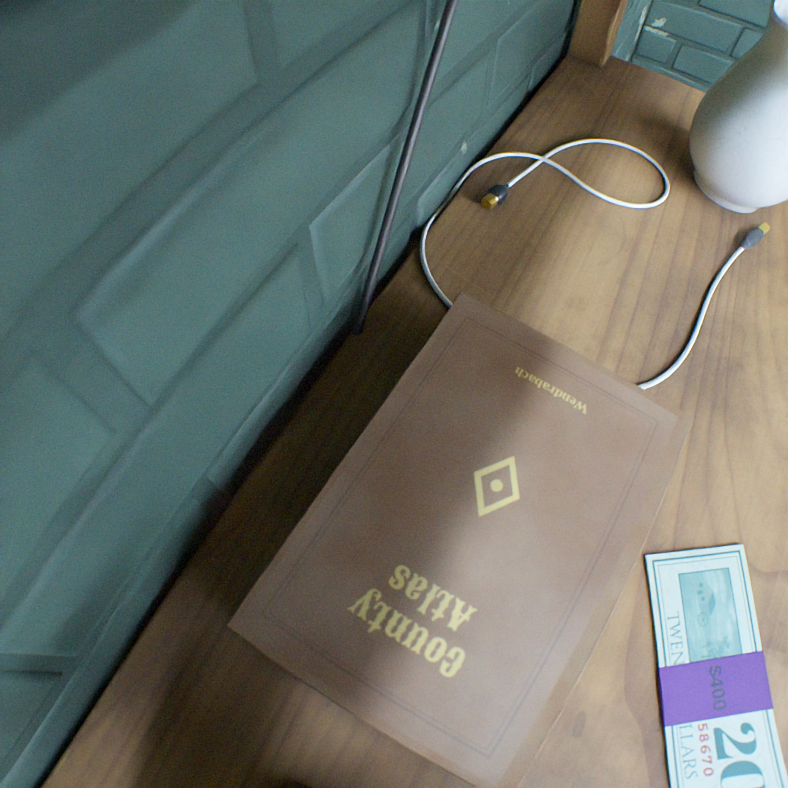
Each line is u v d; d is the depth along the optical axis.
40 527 0.172
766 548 0.282
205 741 0.244
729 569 0.276
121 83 0.118
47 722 0.224
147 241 0.159
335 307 0.325
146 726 0.245
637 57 1.098
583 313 0.352
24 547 0.167
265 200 0.204
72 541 0.190
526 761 0.211
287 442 0.314
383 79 0.232
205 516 0.295
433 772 0.238
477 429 0.279
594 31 0.459
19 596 0.175
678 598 0.270
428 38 0.250
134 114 0.128
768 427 0.315
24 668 0.194
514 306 0.353
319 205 0.250
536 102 0.454
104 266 0.151
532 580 0.246
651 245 0.379
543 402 0.285
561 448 0.274
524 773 0.208
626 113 0.452
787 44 0.277
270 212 0.211
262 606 0.241
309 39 0.174
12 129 0.099
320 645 0.234
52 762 0.242
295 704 0.253
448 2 0.227
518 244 0.377
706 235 0.386
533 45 0.409
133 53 0.116
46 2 0.092
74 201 0.126
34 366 0.141
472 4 0.267
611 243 0.379
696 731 0.239
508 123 0.458
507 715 0.220
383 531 0.257
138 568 0.253
